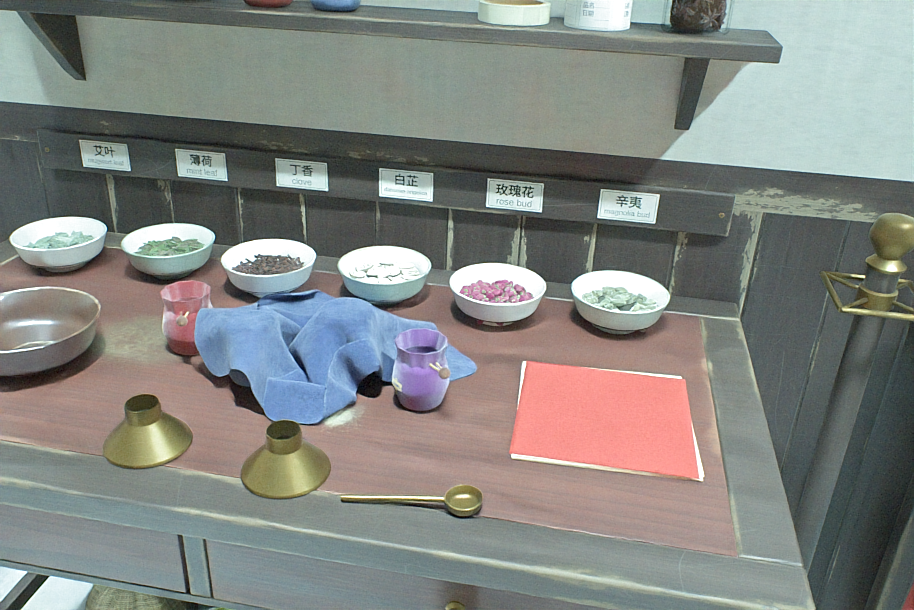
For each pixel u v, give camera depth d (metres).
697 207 1.198
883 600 1.372
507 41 1.032
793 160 1.156
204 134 1.311
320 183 1.295
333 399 0.925
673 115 1.160
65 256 1.211
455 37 1.042
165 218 1.394
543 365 1.046
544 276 1.307
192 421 0.919
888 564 1.354
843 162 1.145
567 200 1.231
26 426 0.899
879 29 1.064
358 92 1.233
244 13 1.080
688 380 1.037
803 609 0.705
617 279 1.201
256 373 0.920
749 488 0.848
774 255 1.222
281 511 0.791
